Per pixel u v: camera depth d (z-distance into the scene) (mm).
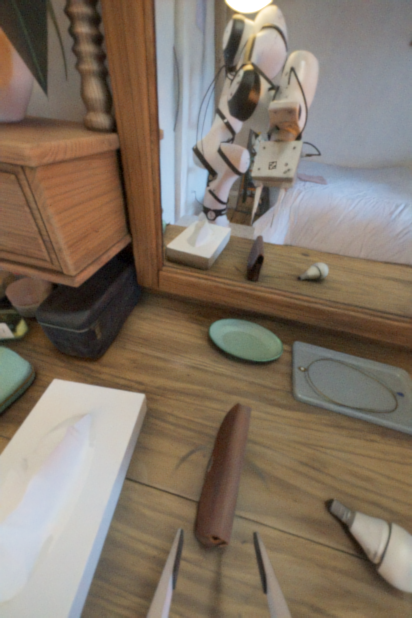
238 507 241
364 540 214
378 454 293
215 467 232
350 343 437
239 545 220
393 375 390
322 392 353
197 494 246
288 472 269
